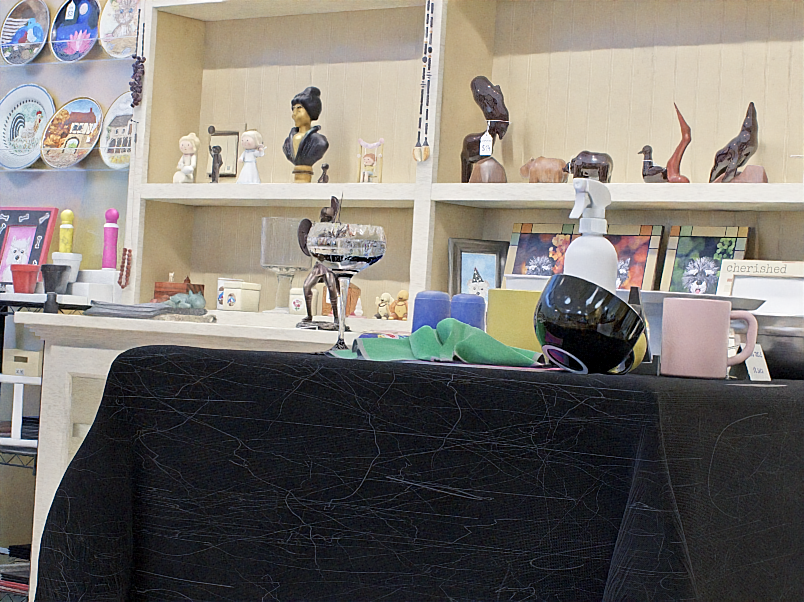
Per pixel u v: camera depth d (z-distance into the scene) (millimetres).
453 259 4062
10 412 5148
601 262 2461
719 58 3861
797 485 2403
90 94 5014
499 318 2428
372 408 2039
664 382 1969
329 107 4490
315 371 2074
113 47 4908
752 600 2245
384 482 2031
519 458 1964
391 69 4381
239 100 4668
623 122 3993
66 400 4338
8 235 5043
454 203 4104
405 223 4335
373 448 2038
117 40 4912
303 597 2068
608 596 1874
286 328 3887
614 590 1868
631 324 2139
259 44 4637
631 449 1919
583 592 1943
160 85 4641
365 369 2051
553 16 4114
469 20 4136
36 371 4652
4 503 5145
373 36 4418
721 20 3862
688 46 3906
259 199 4359
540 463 1955
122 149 4897
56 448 4347
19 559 4755
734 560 2173
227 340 4018
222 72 4708
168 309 4178
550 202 3902
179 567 2139
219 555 2113
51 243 5079
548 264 3981
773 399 2288
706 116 3872
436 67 4043
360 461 2044
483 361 2195
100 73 4995
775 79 3781
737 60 3835
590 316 2120
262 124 4618
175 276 4704
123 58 4819
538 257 4001
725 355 2367
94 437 2167
